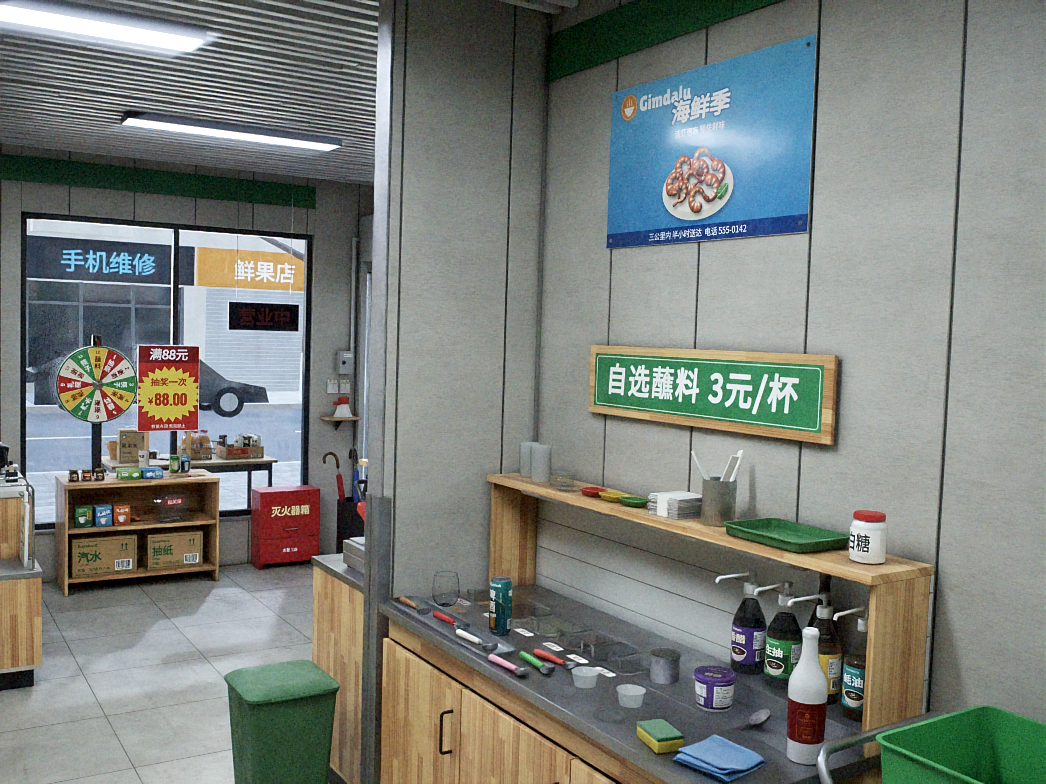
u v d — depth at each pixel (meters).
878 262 2.344
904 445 2.287
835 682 2.289
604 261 3.240
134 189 6.729
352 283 7.614
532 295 3.533
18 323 6.409
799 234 2.547
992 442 2.102
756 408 2.642
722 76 2.767
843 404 2.434
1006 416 2.075
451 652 2.829
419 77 3.240
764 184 2.639
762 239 2.655
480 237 3.404
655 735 2.131
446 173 3.317
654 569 3.002
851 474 2.415
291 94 4.752
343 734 3.664
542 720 2.501
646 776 2.158
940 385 2.207
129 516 6.523
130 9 3.501
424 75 3.249
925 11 2.228
